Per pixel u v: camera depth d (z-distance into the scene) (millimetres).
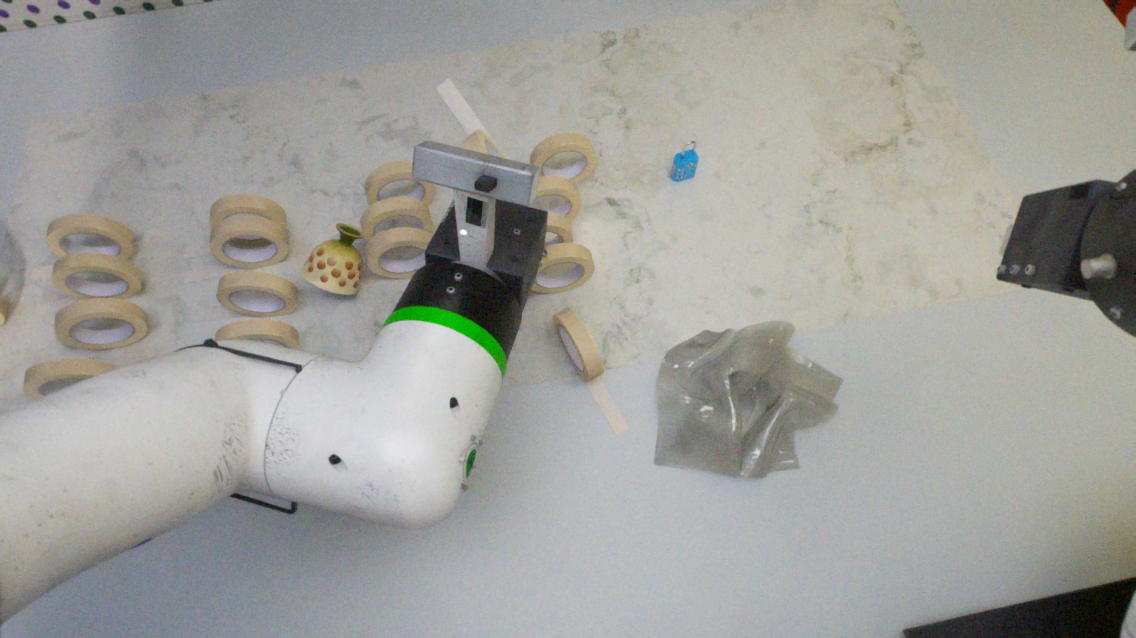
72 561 288
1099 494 653
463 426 423
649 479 668
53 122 892
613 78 910
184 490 345
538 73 916
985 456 672
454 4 982
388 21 968
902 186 821
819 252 781
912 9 960
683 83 903
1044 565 626
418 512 395
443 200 824
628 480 668
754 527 645
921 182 823
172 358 387
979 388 704
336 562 638
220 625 615
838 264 774
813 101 885
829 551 634
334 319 753
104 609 623
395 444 390
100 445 305
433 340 438
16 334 752
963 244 783
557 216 720
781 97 889
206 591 629
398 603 621
